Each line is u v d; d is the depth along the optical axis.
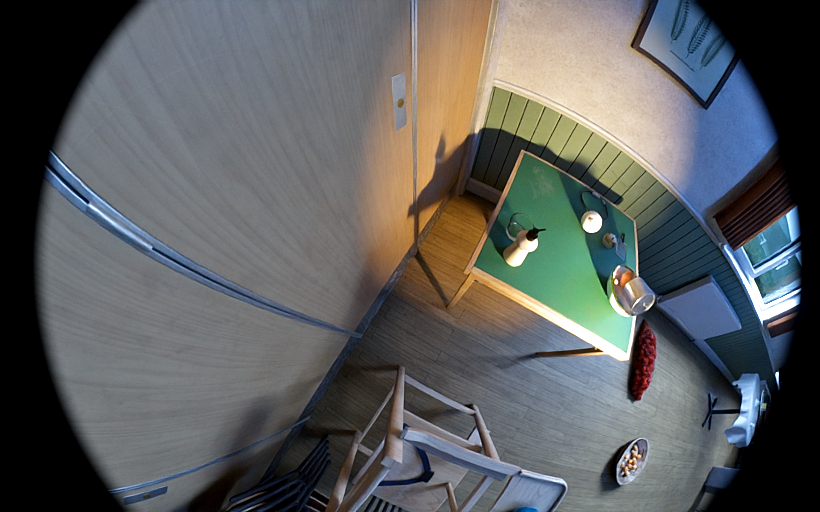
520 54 0.650
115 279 0.088
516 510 0.281
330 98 0.283
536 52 0.599
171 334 0.184
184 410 0.210
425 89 0.503
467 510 0.314
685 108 0.292
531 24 0.488
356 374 1.139
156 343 0.157
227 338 0.309
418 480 0.492
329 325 0.731
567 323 0.578
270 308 0.405
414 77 0.428
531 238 0.525
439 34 0.377
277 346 0.484
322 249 0.501
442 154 0.921
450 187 1.382
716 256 0.521
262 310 0.386
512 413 1.027
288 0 0.105
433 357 1.185
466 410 0.899
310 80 0.229
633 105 0.498
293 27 0.143
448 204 1.624
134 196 0.093
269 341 0.444
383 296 1.216
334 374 1.062
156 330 0.157
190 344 0.224
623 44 0.312
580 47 0.456
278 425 0.650
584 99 0.654
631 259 0.669
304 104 0.250
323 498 0.503
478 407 1.055
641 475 0.589
